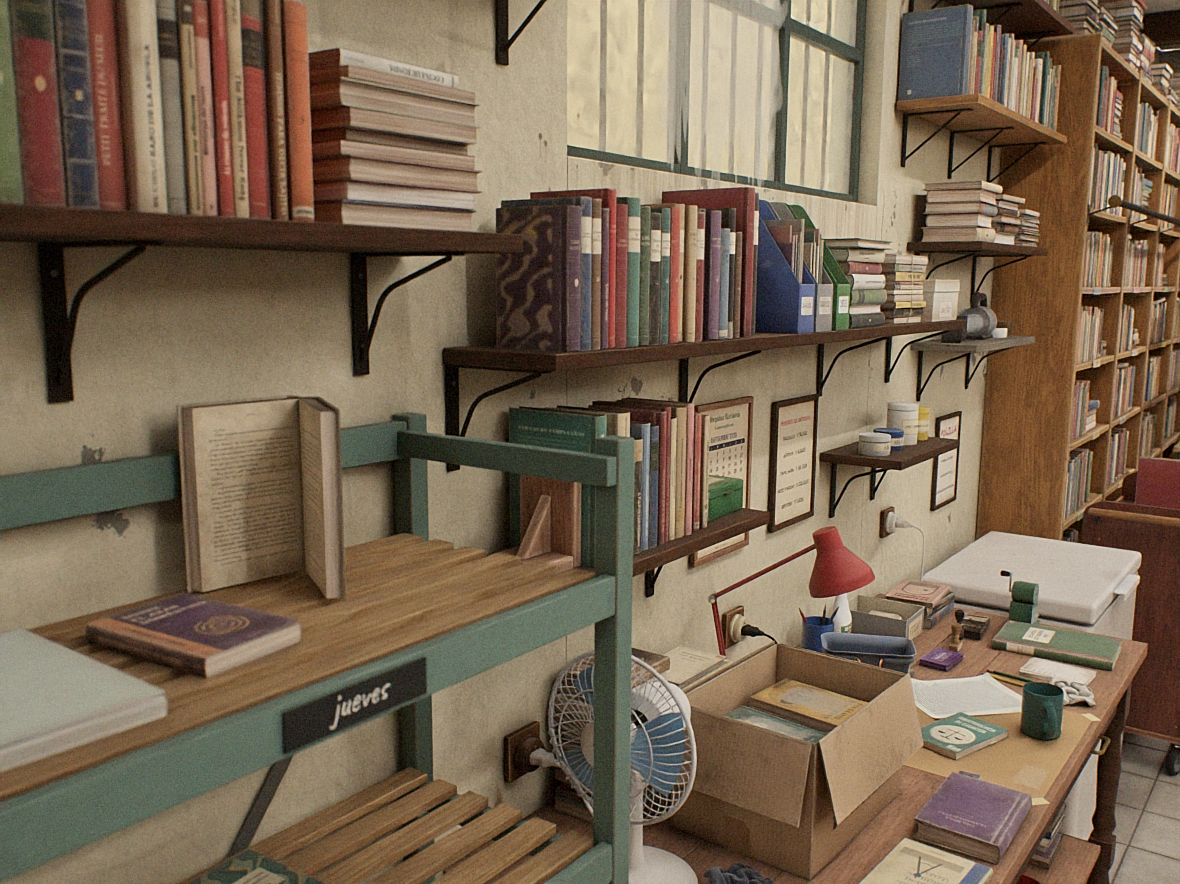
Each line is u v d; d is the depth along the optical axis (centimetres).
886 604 300.0
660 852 176.0
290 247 121.9
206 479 123.1
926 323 274.3
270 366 137.1
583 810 190.0
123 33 97.2
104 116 96.8
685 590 231.4
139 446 123.4
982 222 316.4
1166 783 381.0
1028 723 226.0
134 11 96.6
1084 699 242.5
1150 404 541.7
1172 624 379.4
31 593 114.8
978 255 373.3
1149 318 510.4
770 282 215.2
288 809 146.9
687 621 233.5
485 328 170.1
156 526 126.2
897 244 314.2
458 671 111.1
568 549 167.3
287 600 122.5
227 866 126.9
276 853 137.3
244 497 127.0
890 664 238.2
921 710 240.1
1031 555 357.8
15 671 94.9
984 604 320.8
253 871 125.8
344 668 102.0
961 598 324.5
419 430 154.5
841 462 279.2
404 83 126.2
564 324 153.9
